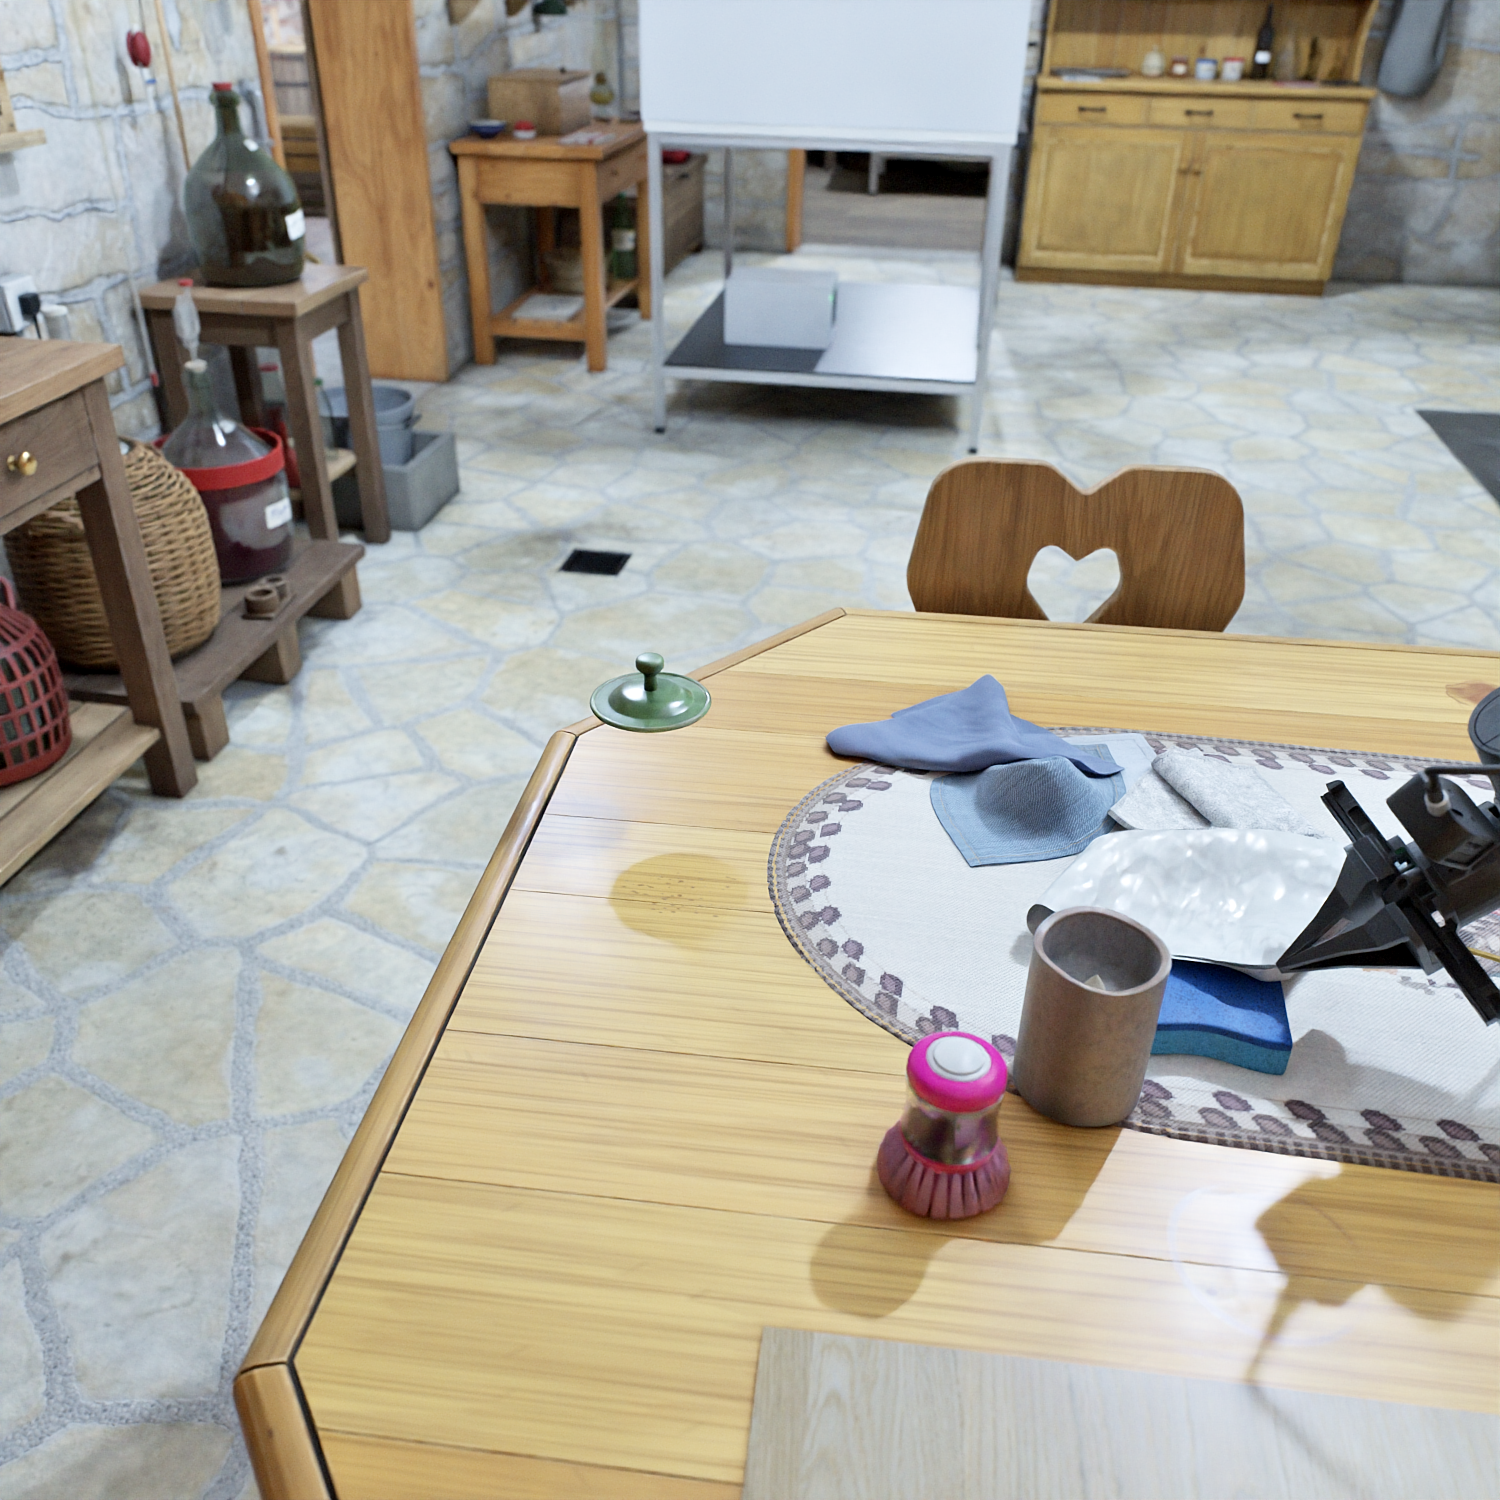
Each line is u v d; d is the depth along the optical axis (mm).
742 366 4139
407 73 4223
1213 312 5848
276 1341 648
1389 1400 630
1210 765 1082
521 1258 691
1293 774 1108
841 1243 702
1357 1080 807
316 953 2064
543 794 1067
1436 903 765
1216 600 1368
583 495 3792
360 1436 608
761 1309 667
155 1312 1522
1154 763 1082
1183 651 1304
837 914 938
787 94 3700
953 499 1353
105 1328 1503
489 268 5073
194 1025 1923
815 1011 855
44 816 2107
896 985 875
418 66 4240
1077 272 6248
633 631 3046
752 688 1225
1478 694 1236
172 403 3029
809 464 4049
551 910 940
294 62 8292
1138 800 1051
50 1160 1708
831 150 9306
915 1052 705
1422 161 6168
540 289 5253
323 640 2984
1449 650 1314
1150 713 1196
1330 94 5665
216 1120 1770
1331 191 5869
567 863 988
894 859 996
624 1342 650
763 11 3605
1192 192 5958
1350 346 5376
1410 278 6427
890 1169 729
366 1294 671
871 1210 721
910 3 3541
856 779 1091
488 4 4795
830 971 886
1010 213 6577
